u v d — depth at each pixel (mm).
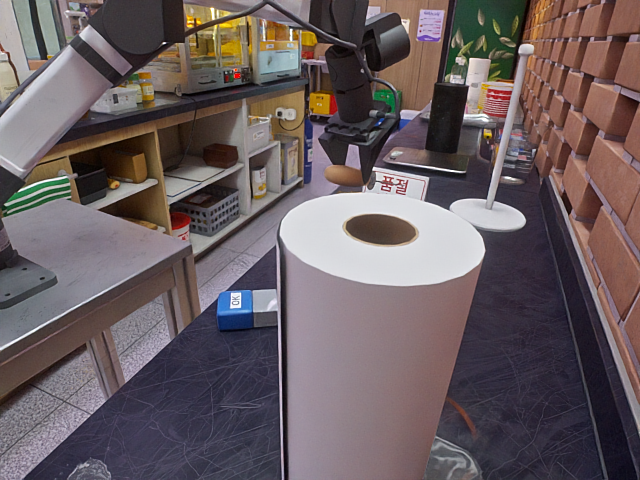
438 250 198
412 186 806
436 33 5054
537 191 954
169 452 333
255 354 440
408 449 231
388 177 826
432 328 186
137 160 1738
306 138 3350
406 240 230
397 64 5391
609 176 529
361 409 207
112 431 347
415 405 211
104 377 857
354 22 506
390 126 627
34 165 448
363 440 219
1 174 426
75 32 5489
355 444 221
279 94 2721
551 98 1207
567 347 467
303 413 232
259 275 581
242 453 335
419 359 193
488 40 3097
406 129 1514
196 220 2360
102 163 1795
